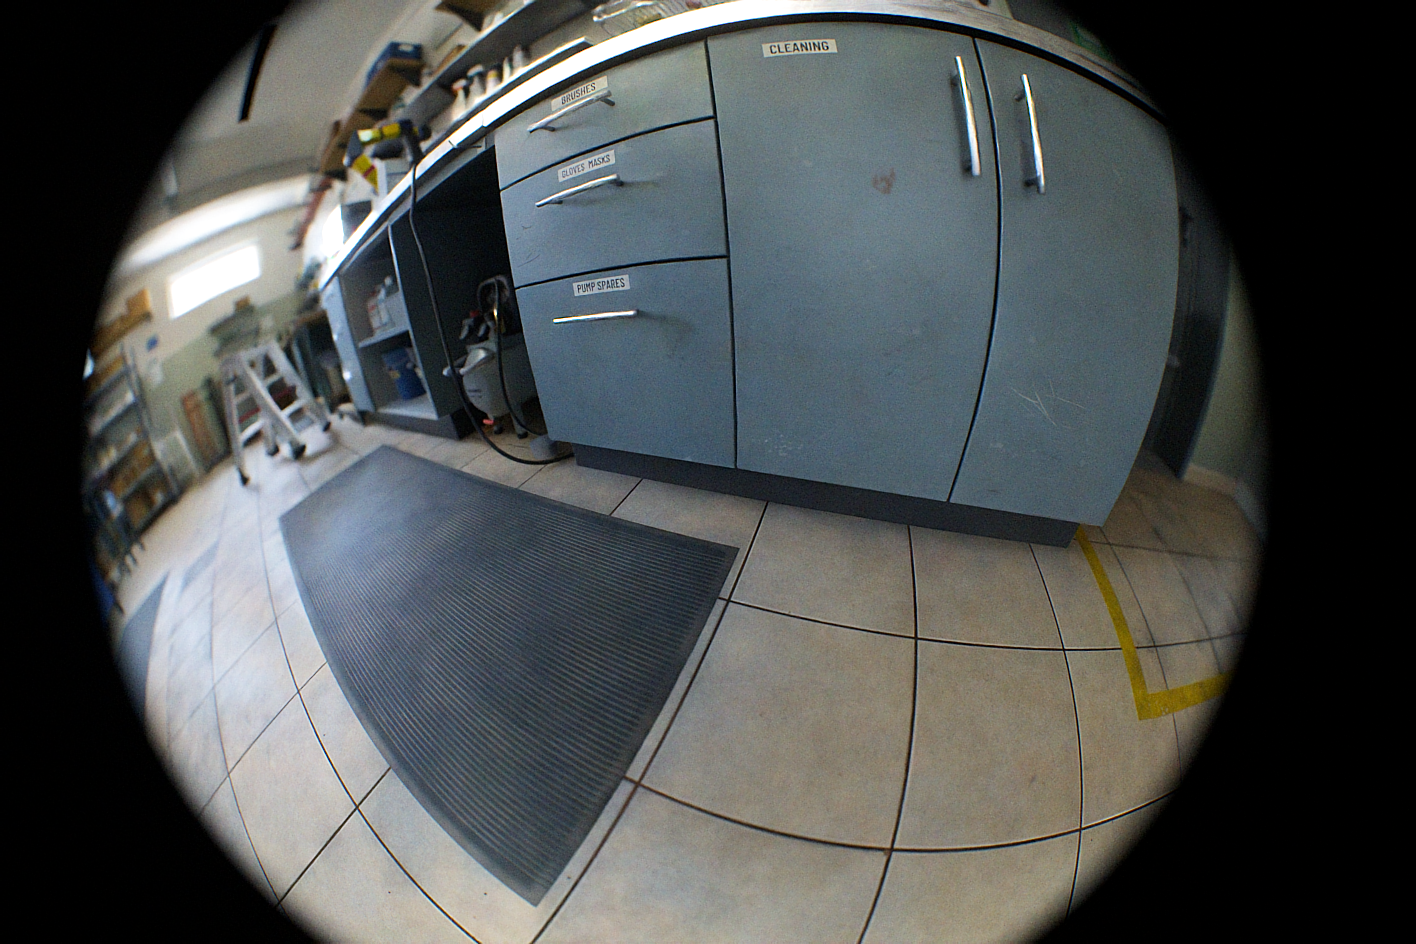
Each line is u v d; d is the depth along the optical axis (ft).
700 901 0.550
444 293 3.228
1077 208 0.575
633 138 1.300
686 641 1.525
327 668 1.214
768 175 1.199
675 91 1.091
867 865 0.551
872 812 0.725
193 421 4.722
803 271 1.374
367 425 5.174
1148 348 0.591
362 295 3.722
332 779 0.674
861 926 0.341
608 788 0.945
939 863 0.445
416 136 2.505
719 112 1.098
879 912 0.367
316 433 5.608
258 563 1.908
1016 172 0.677
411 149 2.577
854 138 0.955
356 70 2.518
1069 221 0.635
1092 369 0.859
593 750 1.079
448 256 3.125
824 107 0.921
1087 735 0.507
